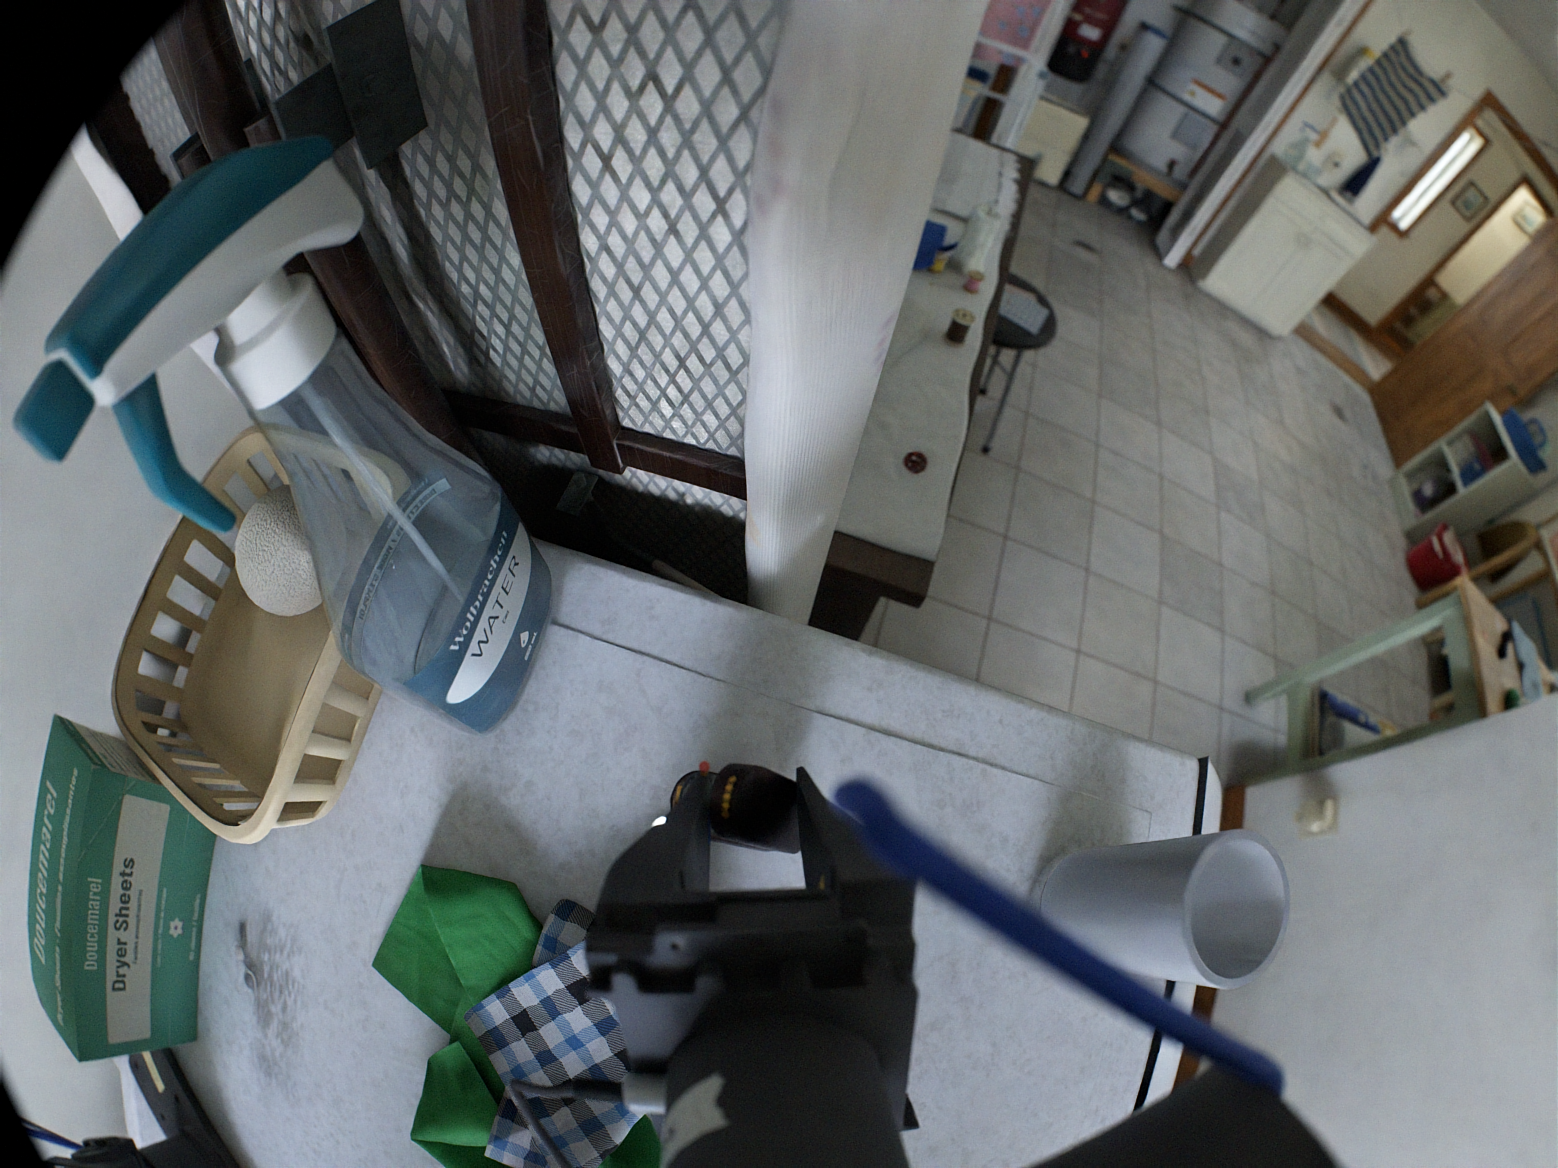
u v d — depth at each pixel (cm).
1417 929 73.2
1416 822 82.5
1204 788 36.5
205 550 26.1
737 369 21.8
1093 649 149.8
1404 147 124.0
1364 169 145.1
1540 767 56.8
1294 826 117.0
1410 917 75.9
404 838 22.3
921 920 27.3
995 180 91.4
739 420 25.0
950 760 30.1
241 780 18.8
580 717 26.5
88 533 12.5
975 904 5.9
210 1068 12.8
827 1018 12.8
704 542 38.6
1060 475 166.5
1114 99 184.2
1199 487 182.0
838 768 28.7
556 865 24.1
